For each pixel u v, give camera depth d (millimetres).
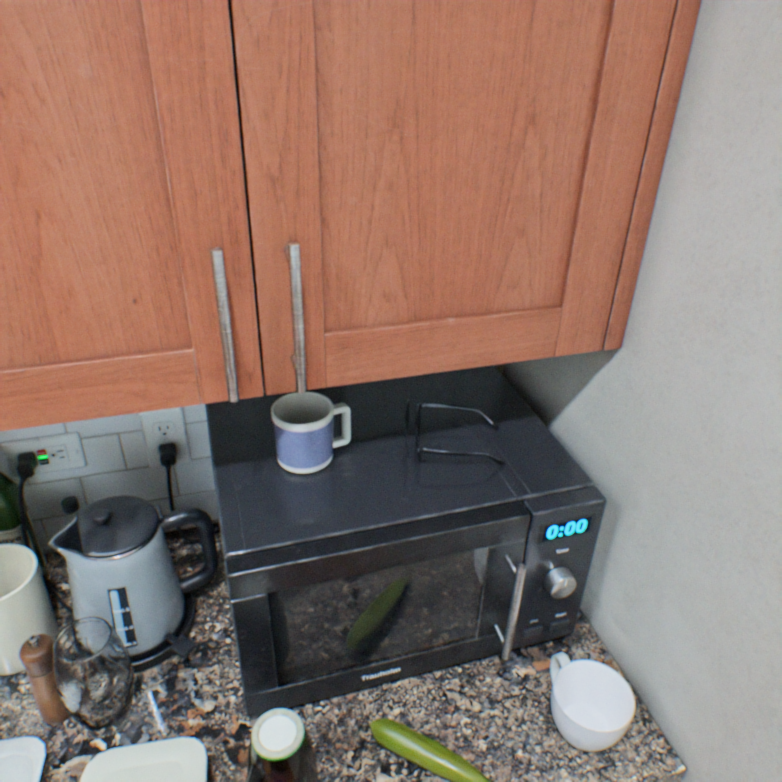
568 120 722
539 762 888
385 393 1106
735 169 678
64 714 911
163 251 667
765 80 630
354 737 910
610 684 932
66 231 631
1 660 955
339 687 938
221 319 667
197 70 588
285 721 775
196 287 687
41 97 571
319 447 905
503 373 1276
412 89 658
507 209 755
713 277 727
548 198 763
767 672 729
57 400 706
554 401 1101
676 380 807
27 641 866
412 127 677
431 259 759
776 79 619
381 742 880
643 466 893
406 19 624
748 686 759
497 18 647
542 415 1147
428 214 730
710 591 799
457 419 1047
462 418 1051
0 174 592
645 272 835
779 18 607
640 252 829
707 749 844
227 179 642
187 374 734
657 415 850
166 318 703
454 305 799
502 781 866
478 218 750
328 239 711
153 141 614
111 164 613
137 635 957
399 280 760
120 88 585
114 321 689
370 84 644
